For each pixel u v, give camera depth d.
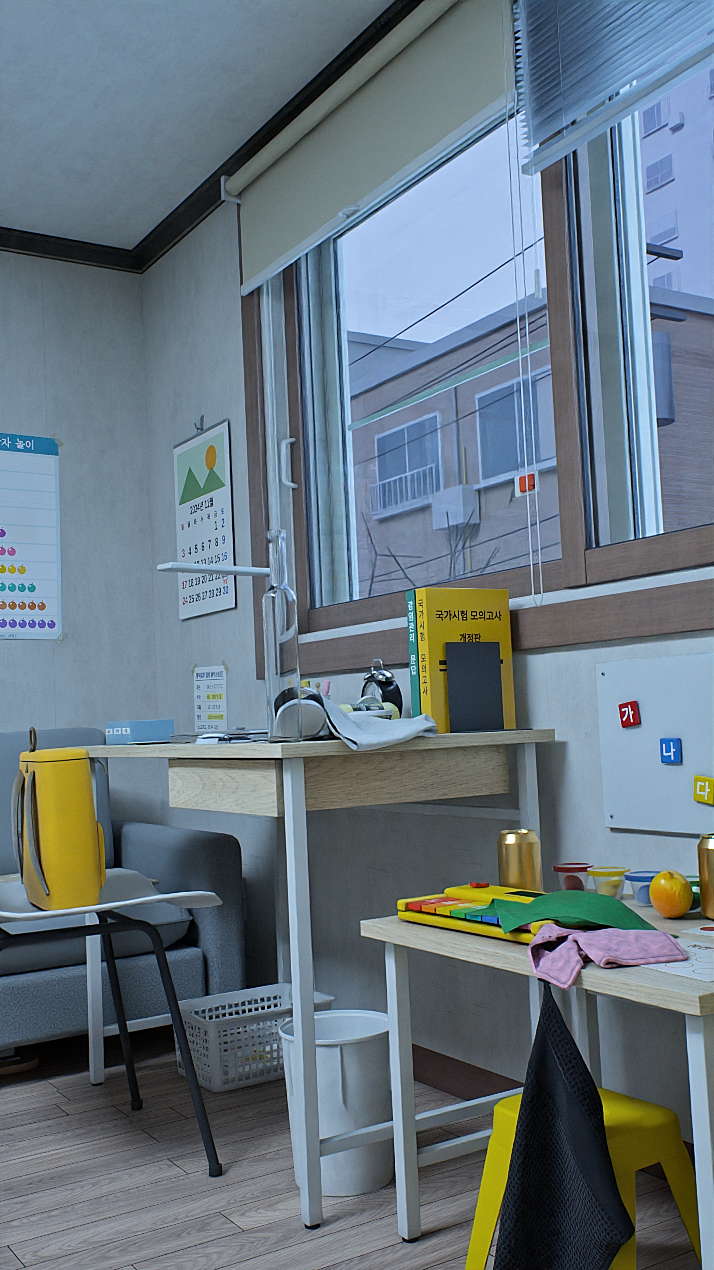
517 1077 2.271
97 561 3.656
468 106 2.328
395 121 2.539
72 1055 2.876
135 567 3.719
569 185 2.184
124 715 3.662
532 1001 2.107
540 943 1.517
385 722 1.979
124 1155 2.187
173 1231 1.849
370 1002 2.700
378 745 1.888
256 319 3.126
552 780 2.184
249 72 2.757
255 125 3.000
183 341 3.545
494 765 2.131
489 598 2.198
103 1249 1.798
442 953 1.643
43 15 2.508
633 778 1.996
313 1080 1.850
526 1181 1.456
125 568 3.702
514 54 2.220
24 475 3.557
